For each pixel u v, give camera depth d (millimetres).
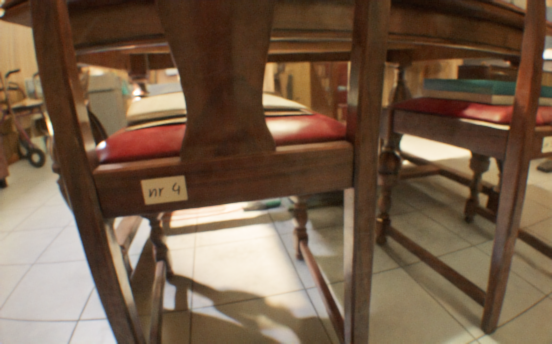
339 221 1096
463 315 591
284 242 971
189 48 278
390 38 652
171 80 3007
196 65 286
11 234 1039
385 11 295
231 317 652
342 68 4159
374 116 344
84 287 747
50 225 1133
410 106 722
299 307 676
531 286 629
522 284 646
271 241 982
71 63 259
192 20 267
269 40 294
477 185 949
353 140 360
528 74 393
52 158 554
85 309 661
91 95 3287
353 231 389
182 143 315
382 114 806
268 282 774
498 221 495
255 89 311
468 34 701
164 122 375
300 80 4787
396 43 1323
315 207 1227
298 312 660
